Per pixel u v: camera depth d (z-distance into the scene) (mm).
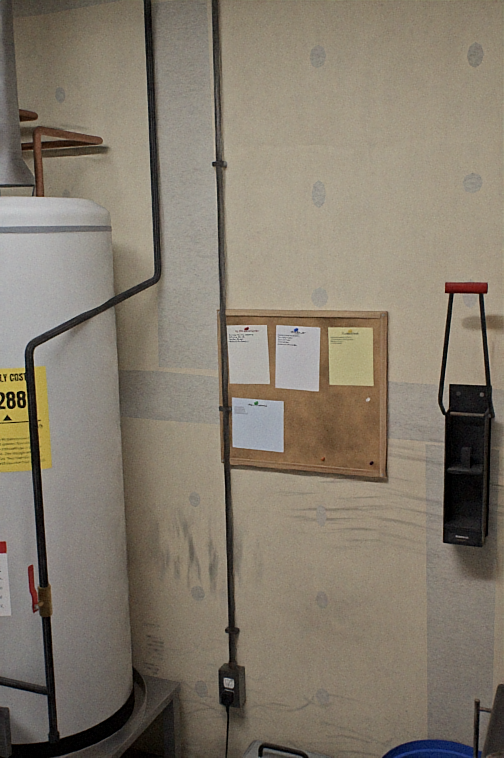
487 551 2268
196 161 2408
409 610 2382
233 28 2303
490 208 2123
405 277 2233
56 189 2602
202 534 2603
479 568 2284
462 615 2324
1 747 2209
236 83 2325
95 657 2275
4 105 2169
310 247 2320
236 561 2572
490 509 2246
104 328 2218
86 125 2526
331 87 2227
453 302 2196
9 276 2022
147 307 2547
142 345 2575
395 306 2256
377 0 2146
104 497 2255
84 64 2495
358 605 2440
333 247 2295
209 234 2429
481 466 2203
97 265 2172
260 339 2406
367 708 2482
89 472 2199
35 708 2208
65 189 2589
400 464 2322
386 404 2295
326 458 2389
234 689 2595
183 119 2402
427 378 2255
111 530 2293
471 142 2115
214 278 2446
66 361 2114
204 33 2336
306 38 2231
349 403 2336
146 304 2547
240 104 2330
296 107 2271
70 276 2095
